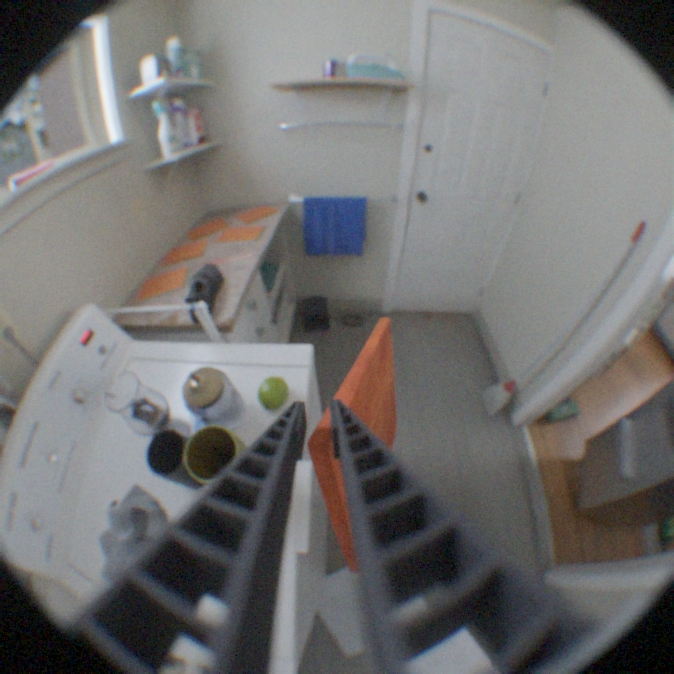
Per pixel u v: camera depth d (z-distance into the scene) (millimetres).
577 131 589
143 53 363
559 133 706
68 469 284
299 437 75
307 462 395
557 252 965
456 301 1900
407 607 693
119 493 304
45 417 270
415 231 1462
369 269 1696
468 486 1103
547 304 1085
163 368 510
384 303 1914
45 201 305
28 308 319
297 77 779
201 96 779
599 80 306
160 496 321
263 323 1064
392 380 282
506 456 1192
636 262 499
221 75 711
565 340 951
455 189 1229
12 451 166
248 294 873
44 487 208
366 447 66
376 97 868
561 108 612
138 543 240
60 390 325
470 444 1264
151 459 288
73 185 390
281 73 755
